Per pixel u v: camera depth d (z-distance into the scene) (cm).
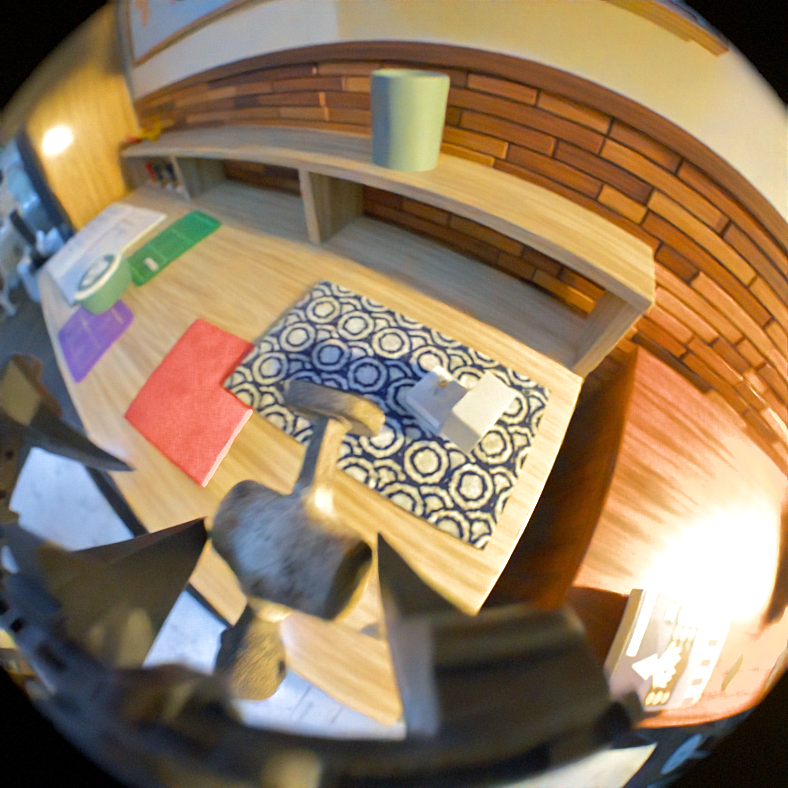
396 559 8.9
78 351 30.1
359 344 30.9
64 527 23.2
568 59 14.3
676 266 22.6
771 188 8.9
